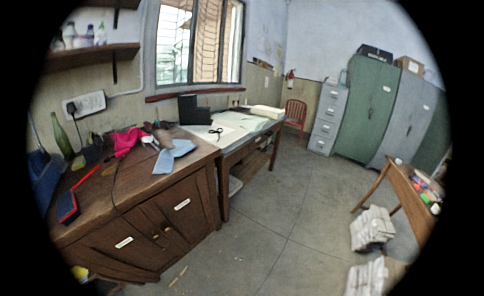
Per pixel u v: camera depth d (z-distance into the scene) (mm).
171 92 753
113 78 390
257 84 1671
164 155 389
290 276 468
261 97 1898
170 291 322
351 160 1832
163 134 564
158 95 658
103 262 126
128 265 208
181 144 475
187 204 460
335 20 1197
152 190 275
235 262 592
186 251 533
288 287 397
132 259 234
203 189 512
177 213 420
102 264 121
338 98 1492
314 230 788
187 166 369
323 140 1889
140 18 334
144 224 281
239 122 895
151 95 638
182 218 453
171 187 361
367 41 1015
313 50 1810
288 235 785
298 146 2254
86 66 236
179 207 422
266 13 1185
